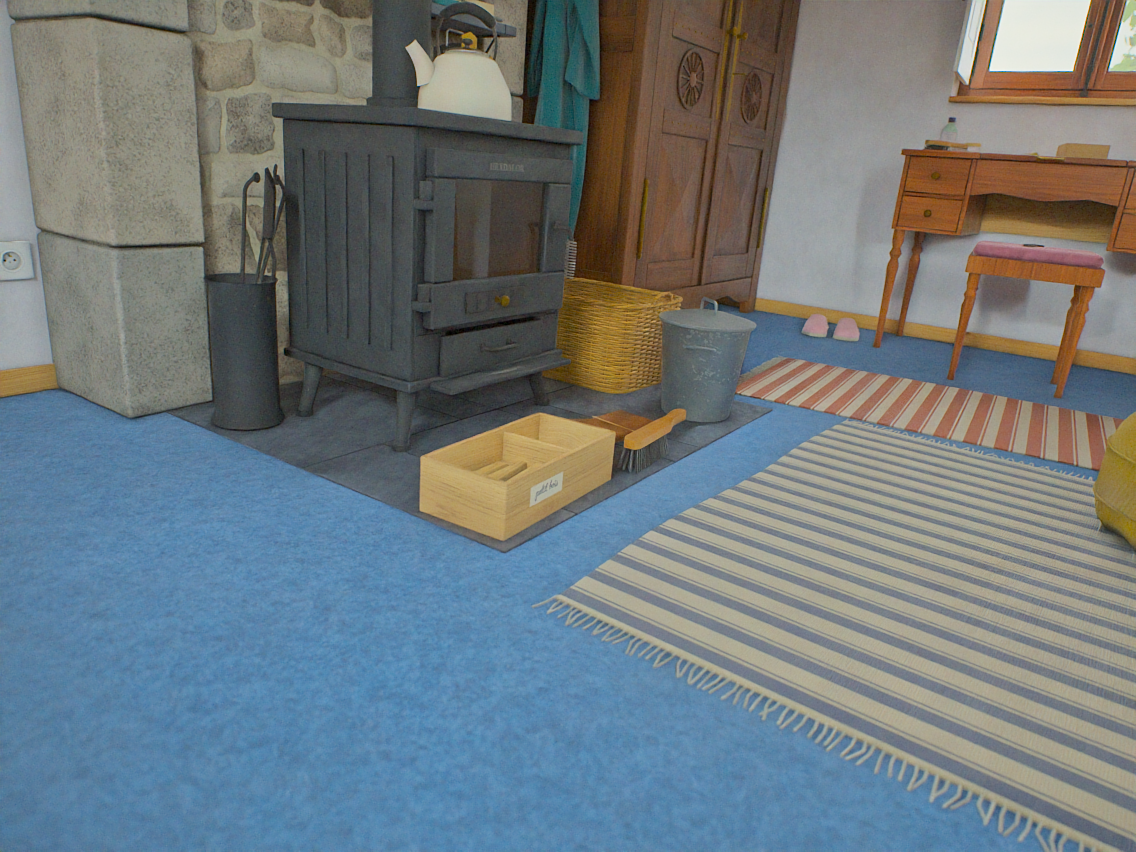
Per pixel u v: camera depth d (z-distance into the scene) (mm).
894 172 3364
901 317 3422
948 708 948
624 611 1101
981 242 2626
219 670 922
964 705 956
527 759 822
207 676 910
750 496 1540
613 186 2661
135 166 1581
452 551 1244
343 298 1632
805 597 1177
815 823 769
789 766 842
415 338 1563
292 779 772
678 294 3092
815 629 1095
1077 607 1212
